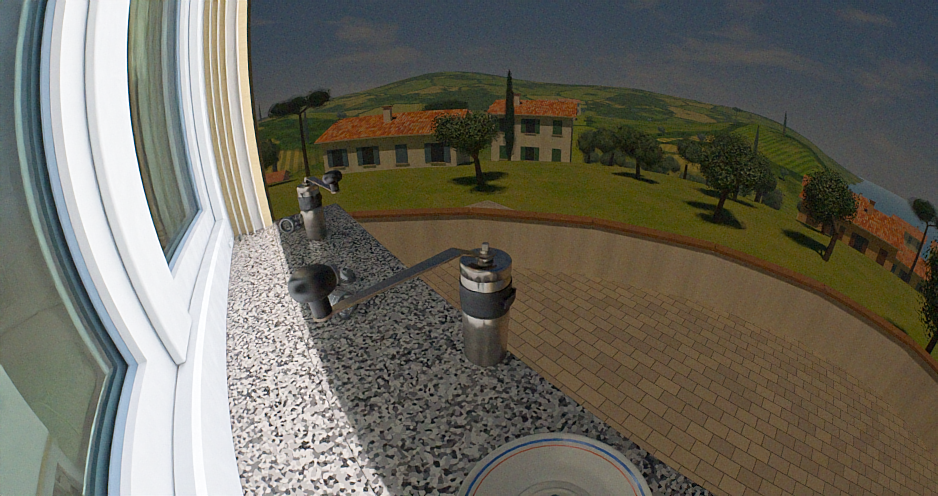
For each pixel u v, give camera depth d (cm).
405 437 24.1
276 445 21.5
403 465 21.5
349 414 26.0
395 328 37.9
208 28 44.0
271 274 49.8
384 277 49.0
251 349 32.6
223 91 53.2
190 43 39.4
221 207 57.8
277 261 54.3
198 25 38.8
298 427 23.8
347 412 26.2
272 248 59.7
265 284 46.7
